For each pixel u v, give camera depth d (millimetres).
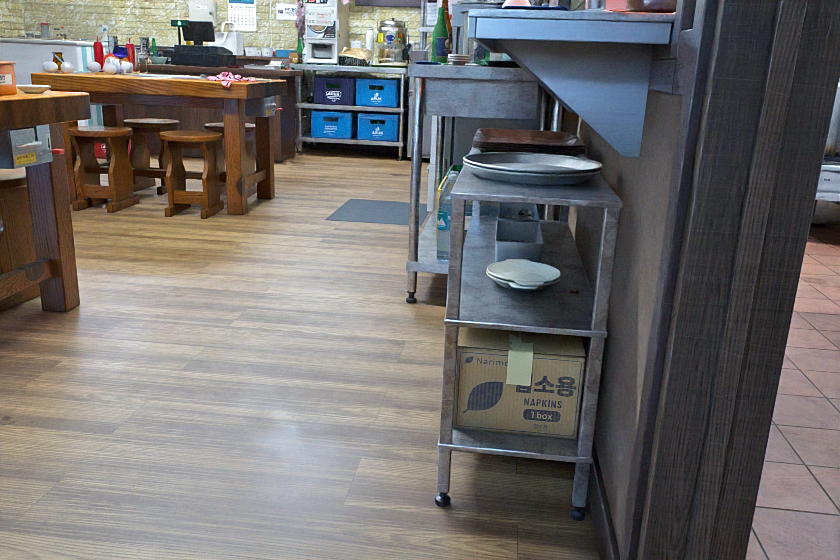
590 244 1895
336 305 2674
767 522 1480
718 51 831
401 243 3620
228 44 7530
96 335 2310
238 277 2966
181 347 2240
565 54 1145
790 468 1686
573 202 1285
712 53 845
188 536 1368
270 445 1696
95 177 4216
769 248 885
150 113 6222
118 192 4094
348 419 1832
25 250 2567
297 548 1345
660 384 981
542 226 2209
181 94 3905
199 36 6115
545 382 1461
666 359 957
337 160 6482
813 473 1669
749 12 816
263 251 3374
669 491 990
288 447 1690
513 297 1522
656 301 980
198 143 4013
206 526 1399
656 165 1146
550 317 1410
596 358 1362
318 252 3393
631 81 1144
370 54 6726
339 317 2551
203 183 3971
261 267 3118
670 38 1014
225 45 7535
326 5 6349
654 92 1205
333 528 1406
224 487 1526
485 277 1658
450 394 1420
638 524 1043
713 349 928
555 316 1416
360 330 2436
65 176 2436
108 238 3499
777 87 823
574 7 2986
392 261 3289
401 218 4187
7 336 2276
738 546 1000
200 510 1447
